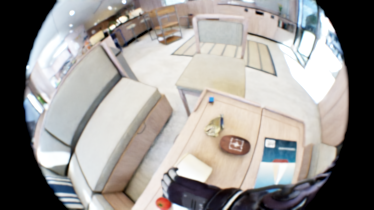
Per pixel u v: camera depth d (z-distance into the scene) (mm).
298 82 958
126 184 602
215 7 2200
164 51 2042
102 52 644
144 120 682
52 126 264
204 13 2540
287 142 260
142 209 206
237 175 261
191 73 690
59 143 312
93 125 608
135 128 607
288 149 241
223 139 325
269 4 1191
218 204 64
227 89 556
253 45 1709
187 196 98
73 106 495
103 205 214
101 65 679
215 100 469
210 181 271
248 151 278
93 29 2864
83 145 498
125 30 2889
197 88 602
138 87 756
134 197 562
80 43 1621
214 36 685
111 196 379
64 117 406
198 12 2589
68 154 389
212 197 81
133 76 1346
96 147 481
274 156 252
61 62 1776
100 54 634
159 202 208
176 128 971
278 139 285
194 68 719
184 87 633
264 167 242
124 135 536
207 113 437
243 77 589
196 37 748
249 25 1858
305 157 282
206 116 429
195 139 378
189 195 98
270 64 1281
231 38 639
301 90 867
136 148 672
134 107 639
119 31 2694
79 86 529
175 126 986
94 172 362
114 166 478
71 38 1205
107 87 833
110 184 434
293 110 768
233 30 583
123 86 815
